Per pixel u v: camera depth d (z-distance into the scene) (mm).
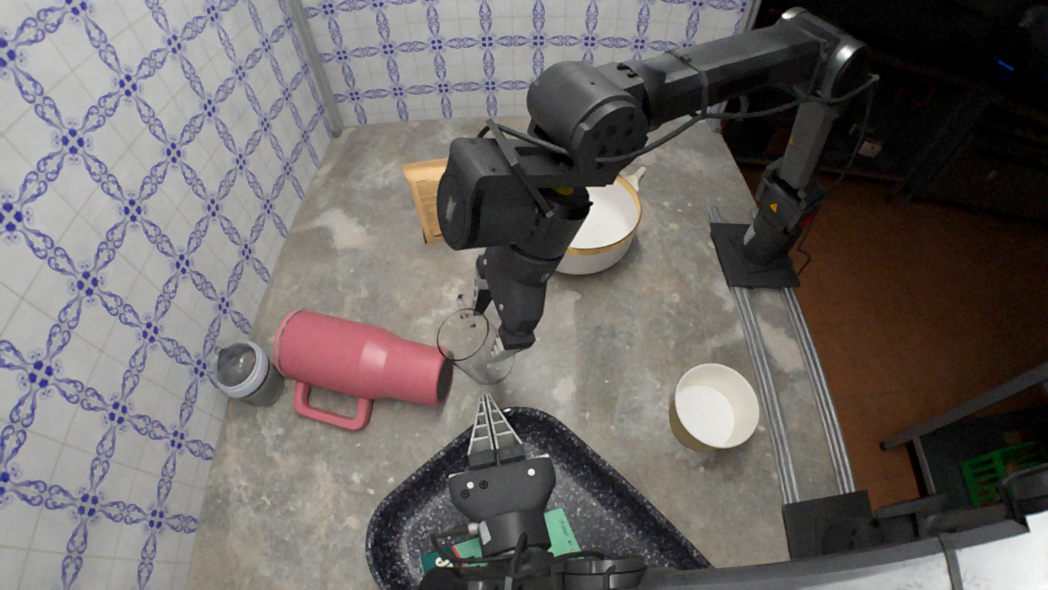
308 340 502
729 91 272
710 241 705
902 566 131
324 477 502
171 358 443
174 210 445
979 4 1420
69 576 255
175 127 430
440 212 301
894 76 1831
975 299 1593
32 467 243
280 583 424
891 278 1679
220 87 506
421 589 255
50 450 264
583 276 668
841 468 461
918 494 1135
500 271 379
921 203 1991
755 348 566
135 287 386
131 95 352
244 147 584
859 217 1908
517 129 894
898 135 1886
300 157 769
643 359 586
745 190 780
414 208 764
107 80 315
